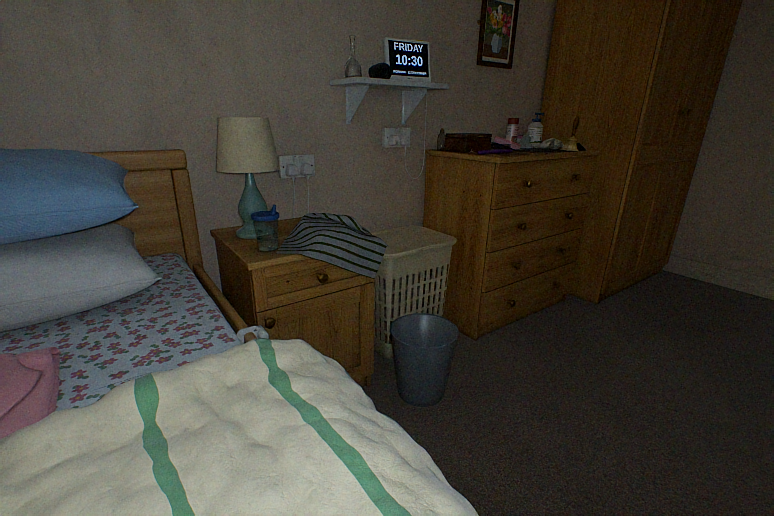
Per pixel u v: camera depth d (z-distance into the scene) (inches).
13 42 40.28
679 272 107.84
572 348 72.61
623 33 75.36
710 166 98.48
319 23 57.52
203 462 16.71
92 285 32.06
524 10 80.56
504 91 84.02
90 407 19.04
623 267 91.35
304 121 60.47
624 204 81.34
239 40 52.15
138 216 48.94
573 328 79.55
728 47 89.01
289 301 47.88
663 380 64.04
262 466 16.64
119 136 47.66
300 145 61.21
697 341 75.50
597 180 84.53
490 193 64.94
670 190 94.38
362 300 54.63
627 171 79.54
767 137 89.24
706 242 102.13
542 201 72.64
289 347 24.23
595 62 80.35
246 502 15.14
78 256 32.25
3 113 41.34
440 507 15.35
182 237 52.66
